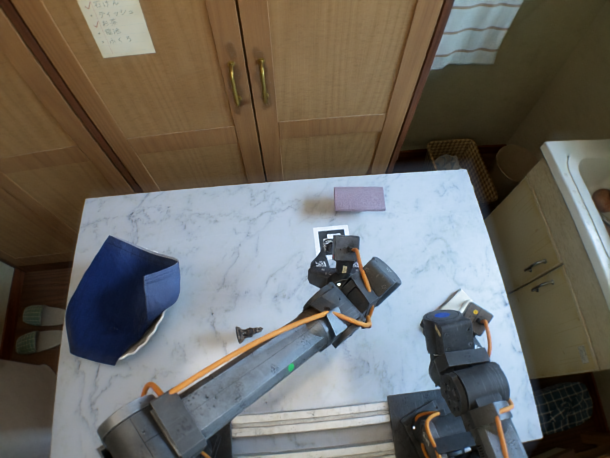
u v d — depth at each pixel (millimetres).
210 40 677
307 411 681
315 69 775
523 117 1659
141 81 742
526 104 1573
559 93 1406
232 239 880
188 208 917
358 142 1031
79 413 705
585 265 893
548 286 1053
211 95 808
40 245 1376
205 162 1034
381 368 753
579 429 1317
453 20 1043
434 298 818
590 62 1208
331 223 899
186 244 874
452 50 1154
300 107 879
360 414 684
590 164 967
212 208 917
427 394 687
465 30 1092
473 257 860
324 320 440
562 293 992
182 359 759
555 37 1224
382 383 740
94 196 1115
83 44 635
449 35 1090
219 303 813
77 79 702
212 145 964
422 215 909
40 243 1360
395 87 843
